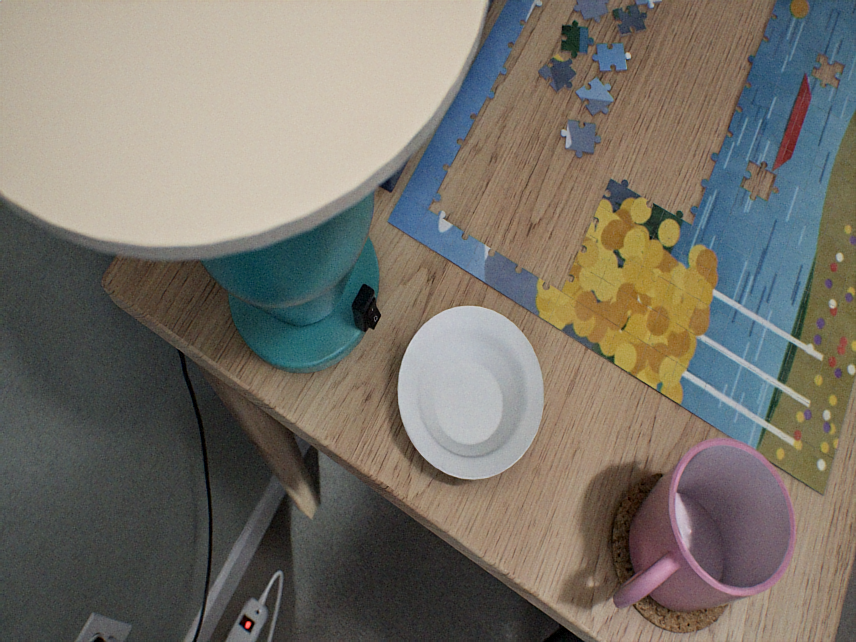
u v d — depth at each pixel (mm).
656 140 613
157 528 867
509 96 627
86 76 204
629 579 458
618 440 523
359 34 226
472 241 576
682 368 540
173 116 216
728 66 640
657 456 519
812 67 638
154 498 829
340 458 522
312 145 241
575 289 562
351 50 227
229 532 1107
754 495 435
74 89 208
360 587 1214
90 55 200
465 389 530
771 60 640
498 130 615
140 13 192
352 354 544
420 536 1244
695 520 492
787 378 538
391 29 235
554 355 545
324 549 1235
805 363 542
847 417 531
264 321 530
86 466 675
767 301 560
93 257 571
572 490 510
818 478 513
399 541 1240
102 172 231
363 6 221
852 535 501
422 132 274
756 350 546
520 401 512
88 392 633
